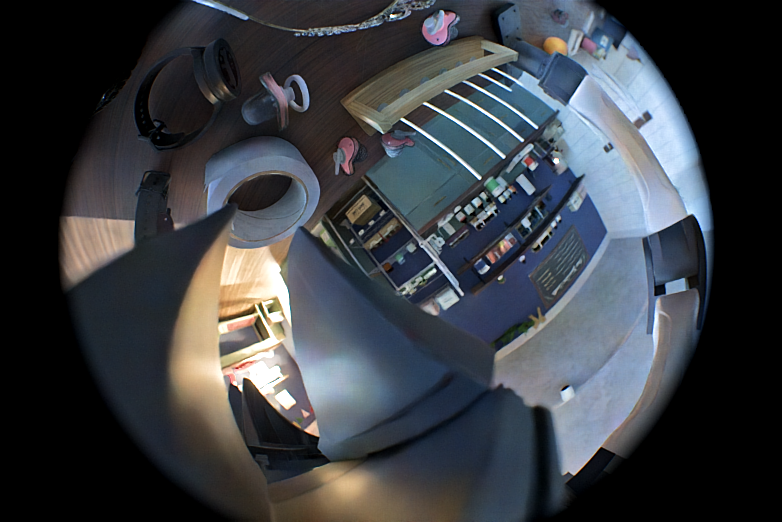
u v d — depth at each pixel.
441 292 1.481
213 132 0.055
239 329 2.084
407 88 0.118
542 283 1.282
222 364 1.060
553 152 0.884
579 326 0.690
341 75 0.084
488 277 1.485
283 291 2.706
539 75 0.071
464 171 1.133
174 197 0.056
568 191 1.104
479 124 1.064
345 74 0.085
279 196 0.164
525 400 0.579
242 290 1.687
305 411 1.749
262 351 1.746
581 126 0.509
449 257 1.696
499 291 1.490
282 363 2.323
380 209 1.821
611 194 0.561
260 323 2.422
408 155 1.297
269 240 0.150
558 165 0.902
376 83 0.099
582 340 0.548
